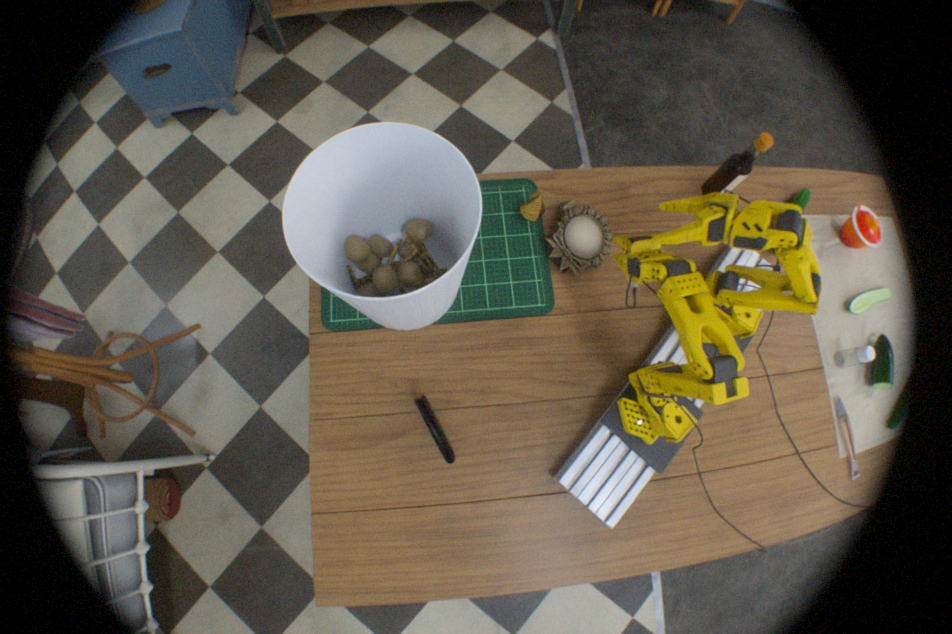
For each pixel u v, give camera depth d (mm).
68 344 1477
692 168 847
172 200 1649
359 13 1943
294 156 1708
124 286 1545
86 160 1708
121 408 1420
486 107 1788
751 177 847
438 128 1754
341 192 609
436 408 708
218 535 1318
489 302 757
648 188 830
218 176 1680
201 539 1312
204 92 1607
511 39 1905
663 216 814
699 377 487
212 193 1658
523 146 1737
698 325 463
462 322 749
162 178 1678
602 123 1780
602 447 661
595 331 749
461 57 1866
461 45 1887
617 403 667
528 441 697
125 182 1673
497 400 714
